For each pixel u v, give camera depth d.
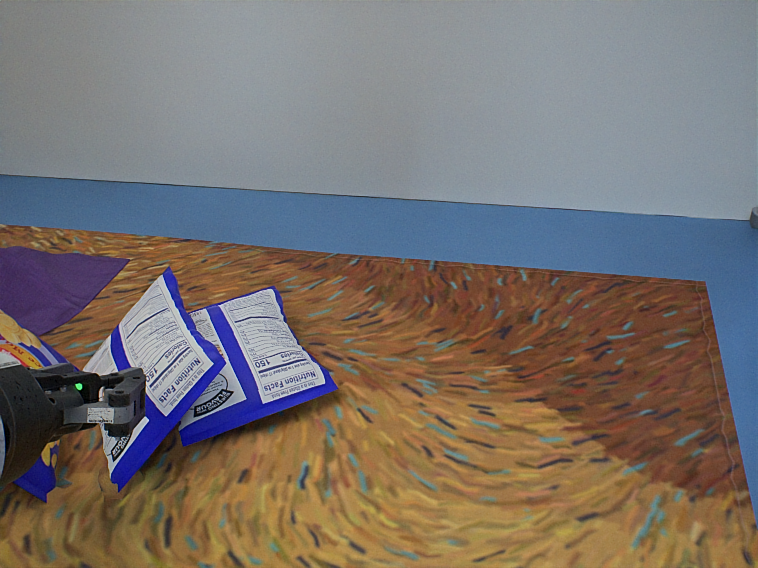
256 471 0.542
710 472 0.516
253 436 0.567
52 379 0.419
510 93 0.801
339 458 0.548
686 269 0.737
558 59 0.769
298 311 0.713
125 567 0.478
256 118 0.896
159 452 0.564
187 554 0.484
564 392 0.594
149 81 0.905
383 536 0.487
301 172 0.922
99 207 0.937
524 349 0.644
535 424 0.566
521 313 0.689
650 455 0.532
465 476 0.526
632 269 0.743
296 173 0.925
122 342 0.583
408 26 0.789
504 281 0.737
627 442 0.544
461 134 0.841
